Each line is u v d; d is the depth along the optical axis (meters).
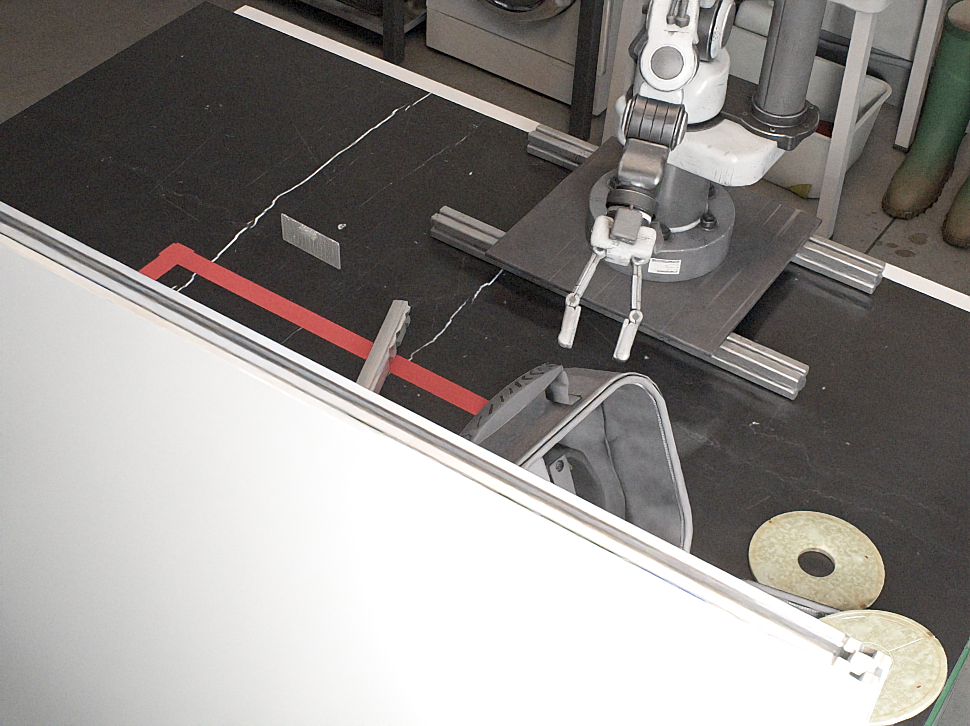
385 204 1.811
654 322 1.614
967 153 3.201
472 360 1.613
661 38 1.261
